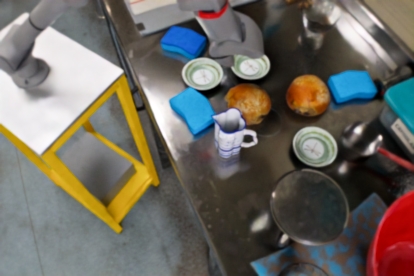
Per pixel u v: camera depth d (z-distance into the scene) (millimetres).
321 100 752
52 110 853
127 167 1448
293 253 636
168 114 788
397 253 628
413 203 572
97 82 896
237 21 648
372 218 669
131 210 1612
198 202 687
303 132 745
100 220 1587
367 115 789
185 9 556
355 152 688
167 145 752
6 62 784
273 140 756
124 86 959
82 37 2157
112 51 2097
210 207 682
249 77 812
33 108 856
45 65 909
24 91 882
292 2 978
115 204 1472
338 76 811
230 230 660
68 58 937
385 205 680
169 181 1684
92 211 1474
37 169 1711
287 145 750
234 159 734
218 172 719
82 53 946
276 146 749
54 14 651
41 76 890
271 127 772
